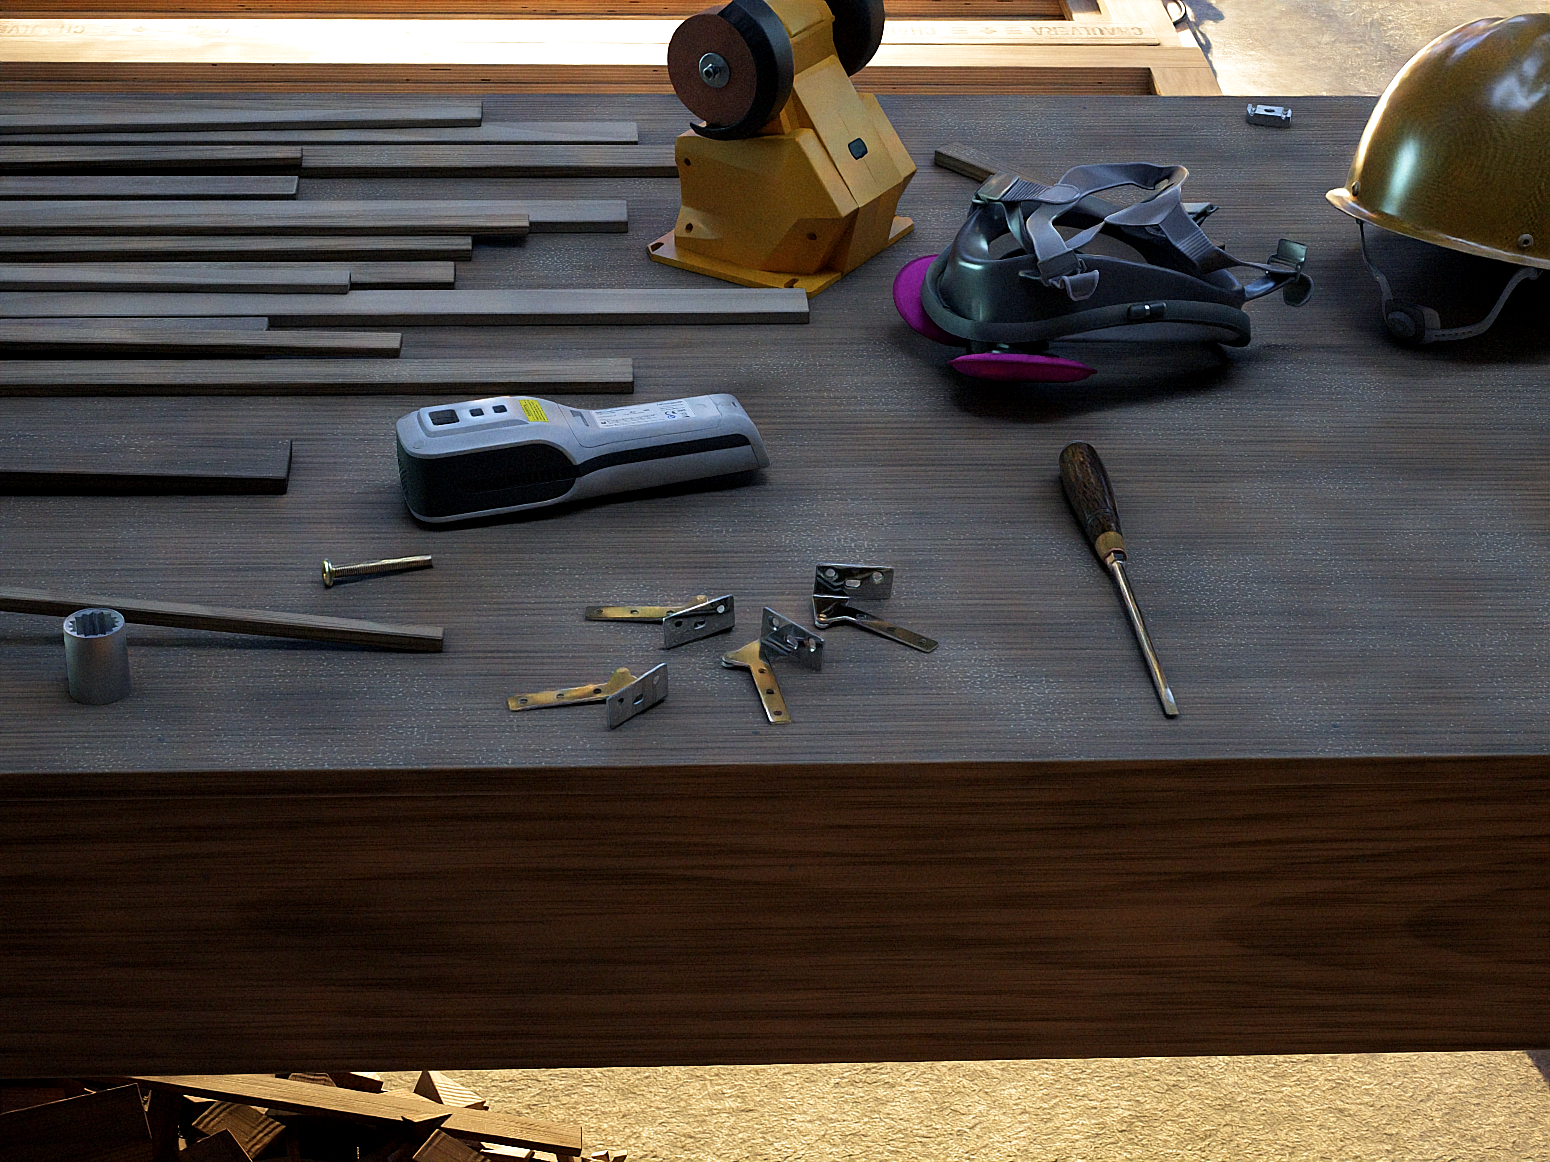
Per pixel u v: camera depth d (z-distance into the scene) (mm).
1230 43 4936
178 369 1932
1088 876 1631
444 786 1562
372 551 1752
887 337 2025
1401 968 1675
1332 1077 2621
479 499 1771
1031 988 1666
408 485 1769
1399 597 1736
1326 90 4756
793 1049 1677
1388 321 2024
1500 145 1967
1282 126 2384
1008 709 1620
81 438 1829
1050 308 1913
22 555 1737
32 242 2101
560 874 1608
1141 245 2065
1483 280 2134
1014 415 1928
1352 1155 2532
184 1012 1638
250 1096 2224
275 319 2011
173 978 1626
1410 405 1956
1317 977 1674
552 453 1771
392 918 1616
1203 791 1608
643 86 4139
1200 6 5094
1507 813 1627
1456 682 1656
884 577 1711
